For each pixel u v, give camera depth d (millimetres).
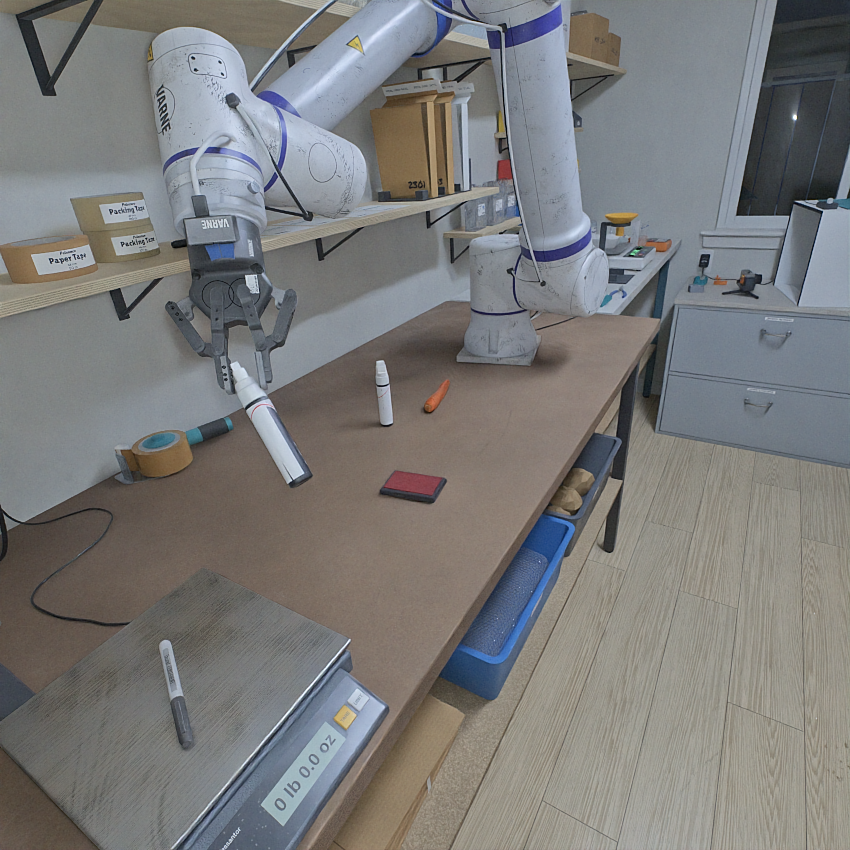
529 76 932
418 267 1833
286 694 528
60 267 733
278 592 719
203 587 669
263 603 638
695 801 1273
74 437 967
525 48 904
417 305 1874
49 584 763
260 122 569
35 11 755
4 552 791
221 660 569
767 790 1283
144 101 960
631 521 2201
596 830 1233
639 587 1880
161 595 729
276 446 539
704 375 2578
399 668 601
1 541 861
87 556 813
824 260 2167
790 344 2335
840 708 1449
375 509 870
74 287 700
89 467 1001
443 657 629
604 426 2233
